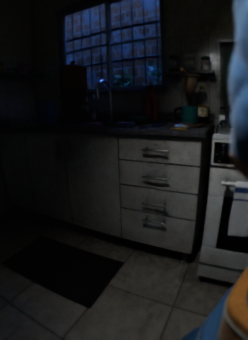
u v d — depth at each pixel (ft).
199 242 5.008
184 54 4.733
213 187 3.131
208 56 4.232
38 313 3.125
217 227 3.238
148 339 2.693
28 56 6.704
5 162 6.157
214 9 4.141
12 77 6.168
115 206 4.574
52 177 5.275
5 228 5.783
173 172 3.798
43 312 3.151
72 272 4.132
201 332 1.462
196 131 3.336
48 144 5.068
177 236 4.060
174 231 4.065
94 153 4.493
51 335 2.759
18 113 6.710
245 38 0.710
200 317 2.979
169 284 3.762
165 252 4.739
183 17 4.493
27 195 5.989
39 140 5.188
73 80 5.391
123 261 4.503
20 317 3.029
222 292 3.419
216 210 3.187
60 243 5.152
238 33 0.750
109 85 5.476
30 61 6.816
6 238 5.288
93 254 4.741
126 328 2.888
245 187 2.708
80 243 5.186
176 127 3.696
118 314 3.151
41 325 2.912
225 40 4.068
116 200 4.523
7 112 6.325
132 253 4.768
